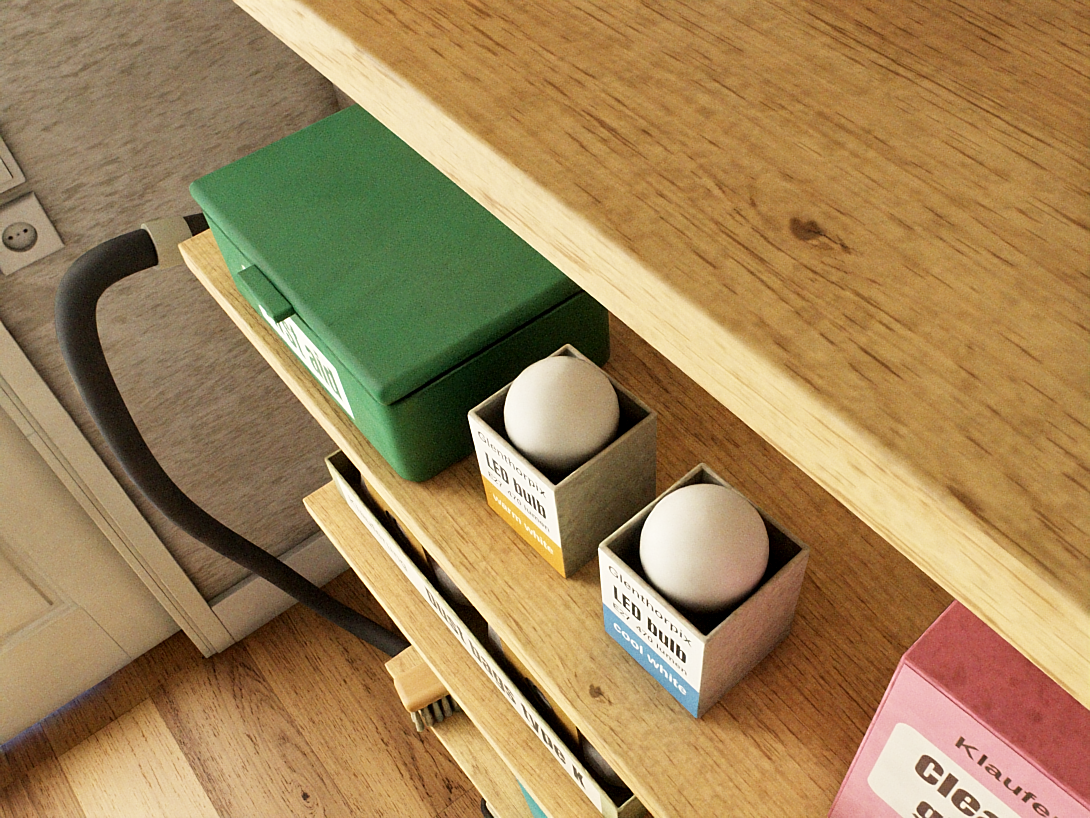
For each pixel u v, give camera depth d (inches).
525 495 20.08
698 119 9.14
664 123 9.13
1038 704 12.16
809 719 19.16
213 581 69.55
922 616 20.35
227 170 24.75
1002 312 7.49
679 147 8.90
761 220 8.25
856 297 7.66
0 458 55.47
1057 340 7.29
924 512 6.72
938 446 6.77
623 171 8.73
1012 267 7.78
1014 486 6.54
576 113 9.29
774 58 9.69
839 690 19.49
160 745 69.85
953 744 12.92
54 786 68.36
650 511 18.35
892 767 14.70
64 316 38.95
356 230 23.08
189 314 54.65
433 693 47.14
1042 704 12.15
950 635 12.78
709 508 16.92
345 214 23.45
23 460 56.54
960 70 9.42
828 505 22.11
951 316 7.49
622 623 19.35
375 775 67.85
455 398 21.66
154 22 43.84
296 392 25.62
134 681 72.96
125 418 44.47
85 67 43.11
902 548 7.17
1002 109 9.02
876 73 9.45
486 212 23.23
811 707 19.31
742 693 19.56
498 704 33.55
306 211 23.60
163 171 48.50
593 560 21.57
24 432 51.94
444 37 10.22
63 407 52.59
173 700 71.90
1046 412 6.90
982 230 8.05
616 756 18.94
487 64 9.87
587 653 20.25
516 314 21.27
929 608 20.45
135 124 46.14
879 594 20.71
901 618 20.35
